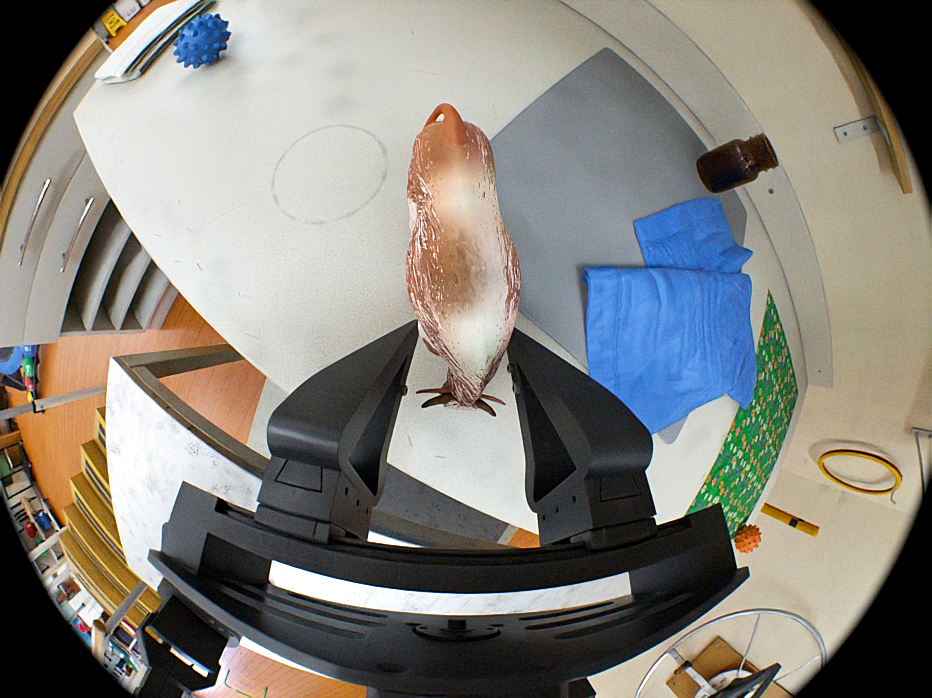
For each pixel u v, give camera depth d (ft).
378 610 0.194
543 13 0.533
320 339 0.479
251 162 0.422
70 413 1.760
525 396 0.339
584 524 0.169
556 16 0.543
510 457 0.562
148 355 0.746
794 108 0.279
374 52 0.452
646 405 0.613
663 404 0.628
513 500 0.570
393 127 0.480
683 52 0.459
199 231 0.407
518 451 0.565
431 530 0.927
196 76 0.331
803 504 1.539
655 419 0.624
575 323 0.566
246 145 0.414
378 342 0.313
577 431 0.202
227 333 0.437
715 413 0.718
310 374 0.477
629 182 0.588
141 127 0.301
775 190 0.614
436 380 0.524
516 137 0.523
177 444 0.612
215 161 0.399
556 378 0.268
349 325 0.488
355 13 0.421
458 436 0.537
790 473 2.045
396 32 0.455
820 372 0.916
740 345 0.709
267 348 0.458
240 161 0.415
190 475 0.623
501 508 0.565
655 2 0.345
